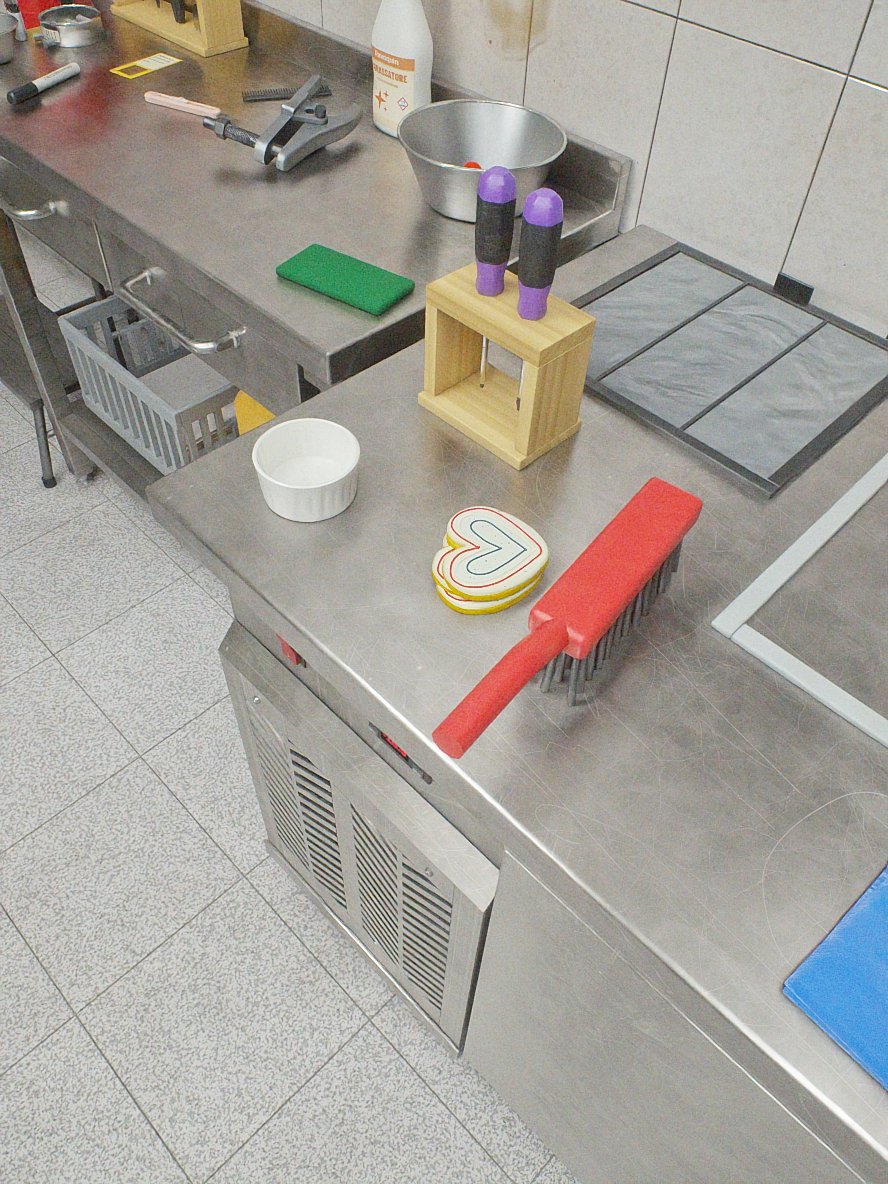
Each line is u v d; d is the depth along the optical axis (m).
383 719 0.626
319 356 0.889
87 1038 1.260
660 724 0.612
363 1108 1.218
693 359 0.889
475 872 0.779
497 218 0.681
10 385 1.879
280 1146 1.184
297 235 1.027
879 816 0.572
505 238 0.697
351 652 0.641
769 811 0.572
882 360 0.903
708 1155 0.691
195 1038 1.267
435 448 0.791
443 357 0.796
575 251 1.088
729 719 0.617
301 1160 1.174
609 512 0.747
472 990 0.955
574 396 0.771
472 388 0.831
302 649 0.671
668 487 0.653
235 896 1.405
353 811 0.897
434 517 0.734
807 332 0.931
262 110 1.256
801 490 0.775
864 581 0.707
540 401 0.732
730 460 0.785
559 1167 1.181
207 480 0.752
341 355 0.892
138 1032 1.269
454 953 0.907
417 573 0.693
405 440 0.796
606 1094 0.793
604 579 0.591
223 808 1.502
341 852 1.023
